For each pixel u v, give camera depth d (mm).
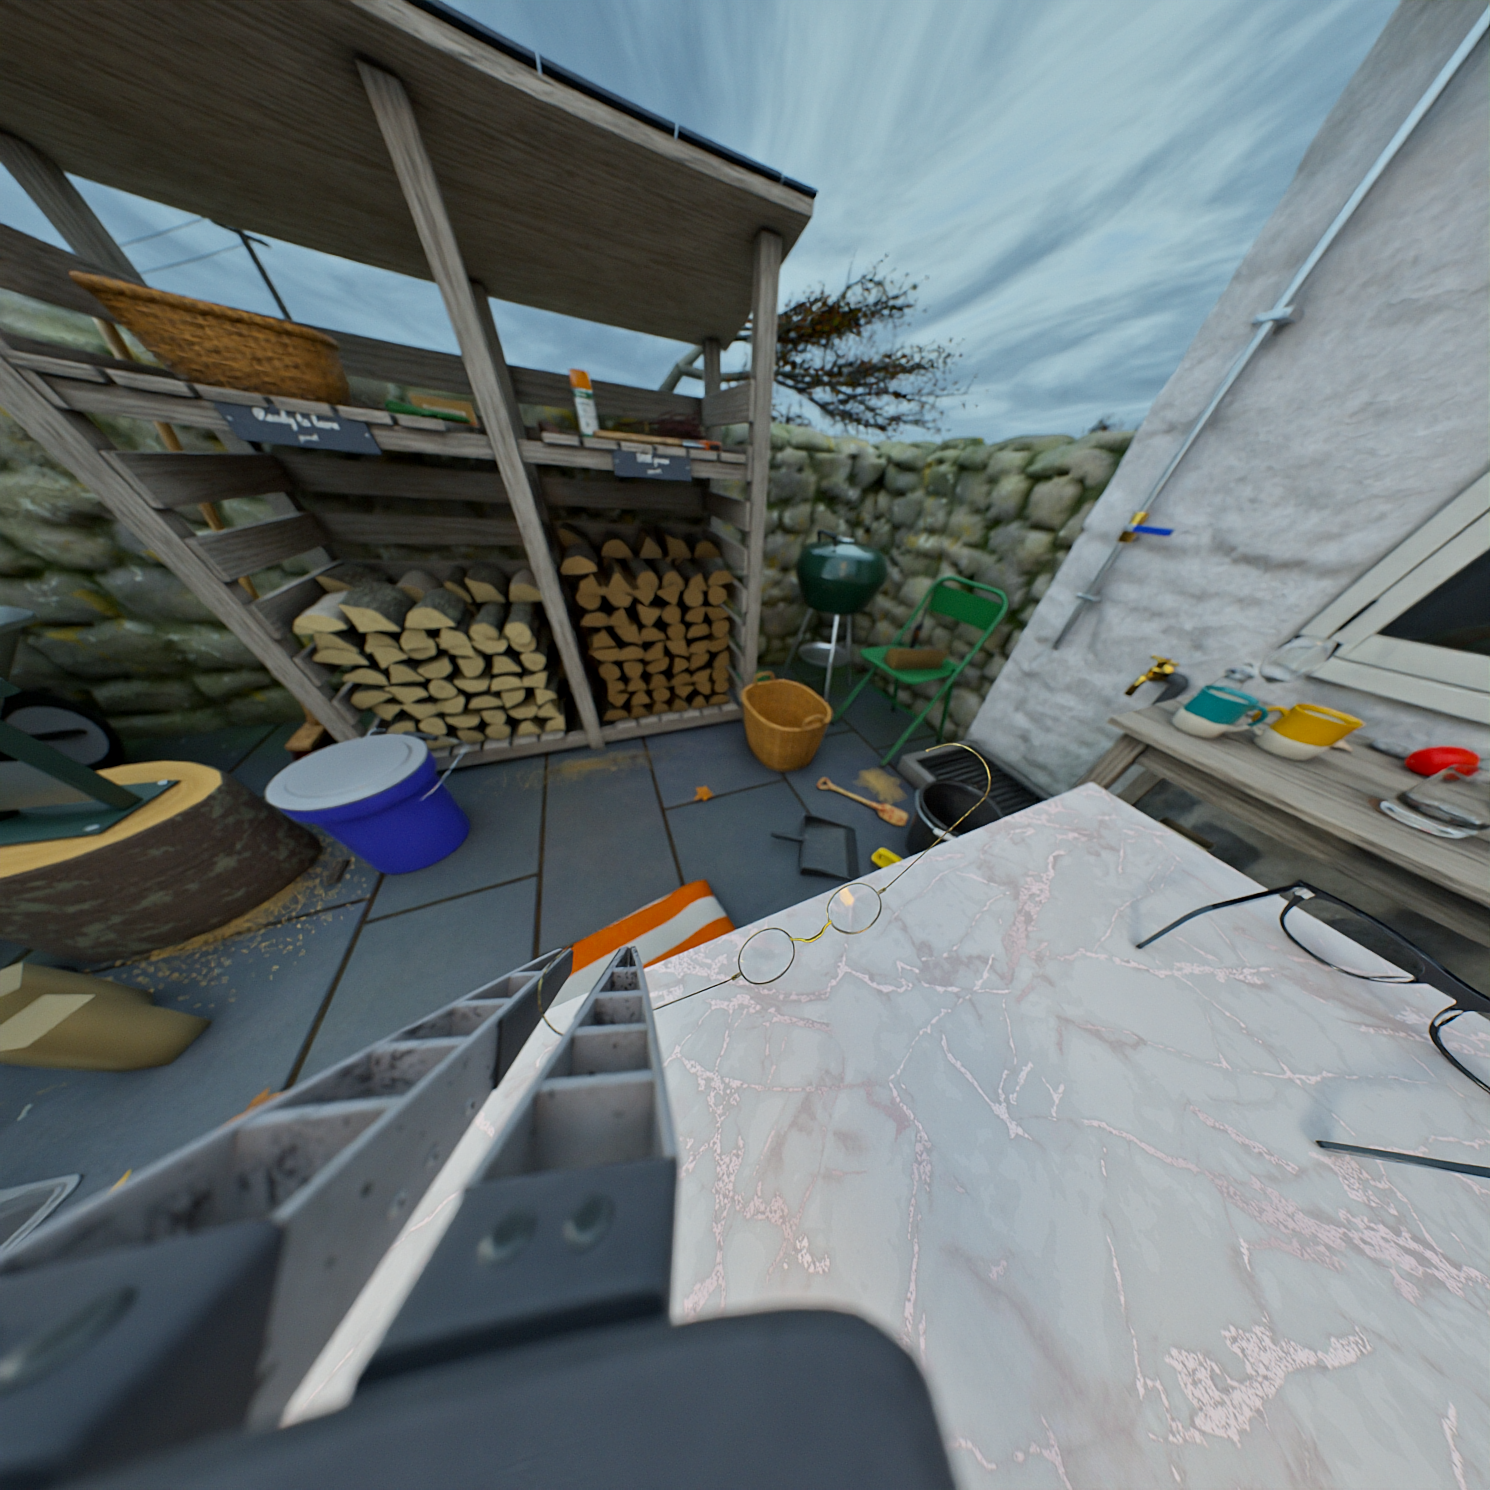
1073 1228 170
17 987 703
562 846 1260
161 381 752
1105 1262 164
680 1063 202
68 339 1017
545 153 774
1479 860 559
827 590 1689
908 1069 208
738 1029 216
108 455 783
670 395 1442
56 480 1116
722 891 1175
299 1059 802
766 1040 213
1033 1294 156
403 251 1015
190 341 800
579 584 1328
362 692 1219
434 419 902
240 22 637
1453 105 717
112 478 797
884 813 1495
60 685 1363
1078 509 1292
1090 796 410
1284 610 936
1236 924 299
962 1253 161
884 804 1527
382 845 1043
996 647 1644
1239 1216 178
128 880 847
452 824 1187
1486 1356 160
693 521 1825
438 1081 62
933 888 301
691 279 1089
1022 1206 173
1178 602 1092
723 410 1308
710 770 1628
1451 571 763
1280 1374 150
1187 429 1018
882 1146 184
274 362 850
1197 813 1149
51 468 1108
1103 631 1263
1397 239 760
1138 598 1169
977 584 1538
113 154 846
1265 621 965
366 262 1057
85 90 748
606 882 1168
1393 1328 161
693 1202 166
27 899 780
